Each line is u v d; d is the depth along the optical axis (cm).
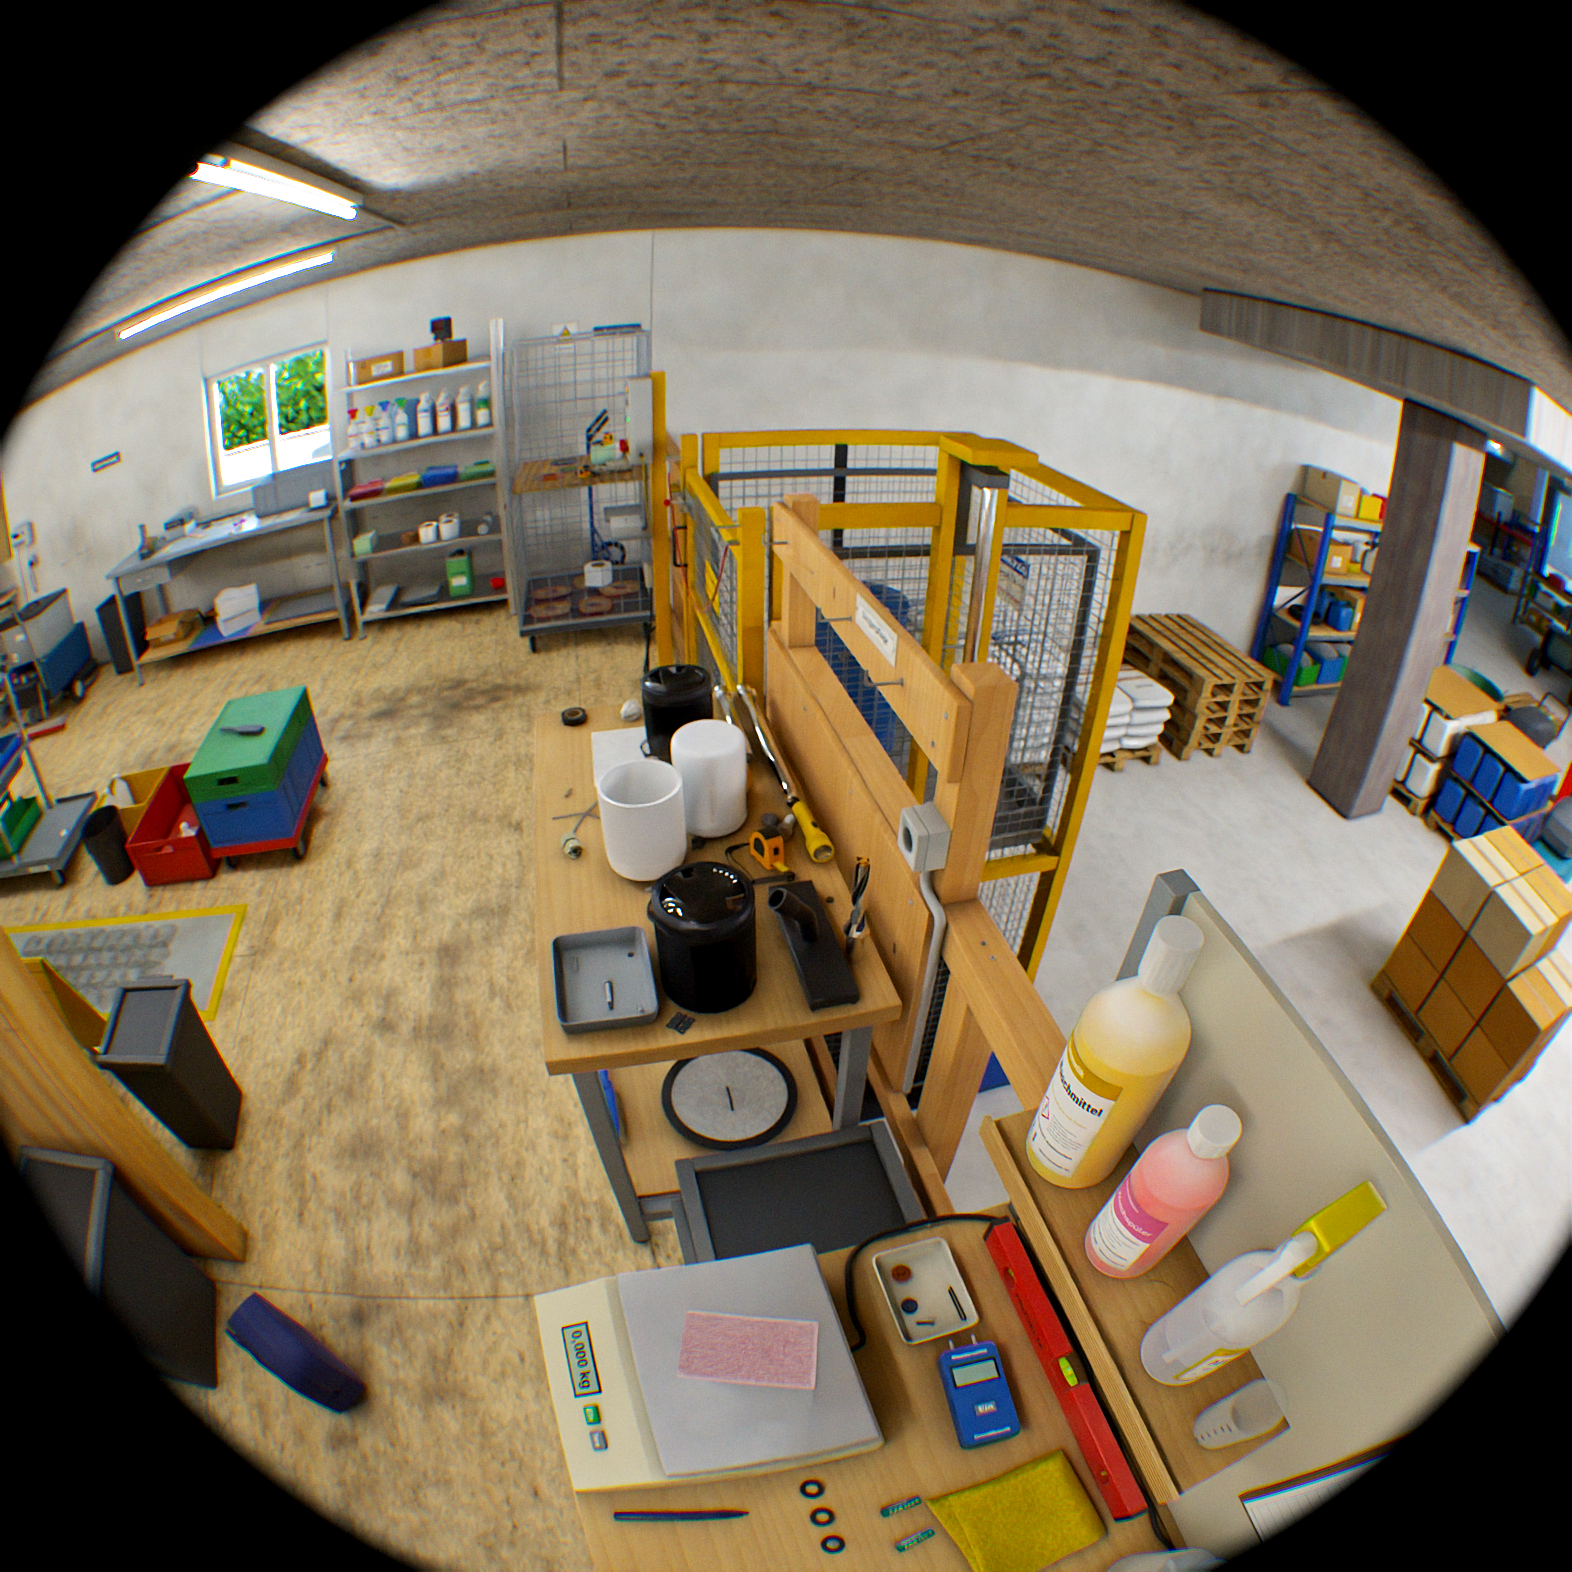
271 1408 101.8
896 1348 73.6
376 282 362.3
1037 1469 57.6
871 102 122.8
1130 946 62.8
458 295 387.4
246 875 255.4
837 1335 67.2
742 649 214.7
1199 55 60.5
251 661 411.3
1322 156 84.3
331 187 125.6
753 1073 185.4
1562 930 288.4
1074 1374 65.7
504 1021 215.3
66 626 349.5
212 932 228.2
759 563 202.0
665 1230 166.4
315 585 463.3
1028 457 188.1
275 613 424.5
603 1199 171.9
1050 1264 55.7
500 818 293.3
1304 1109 44.0
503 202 228.3
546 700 368.4
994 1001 107.1
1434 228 92.7
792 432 296.5
